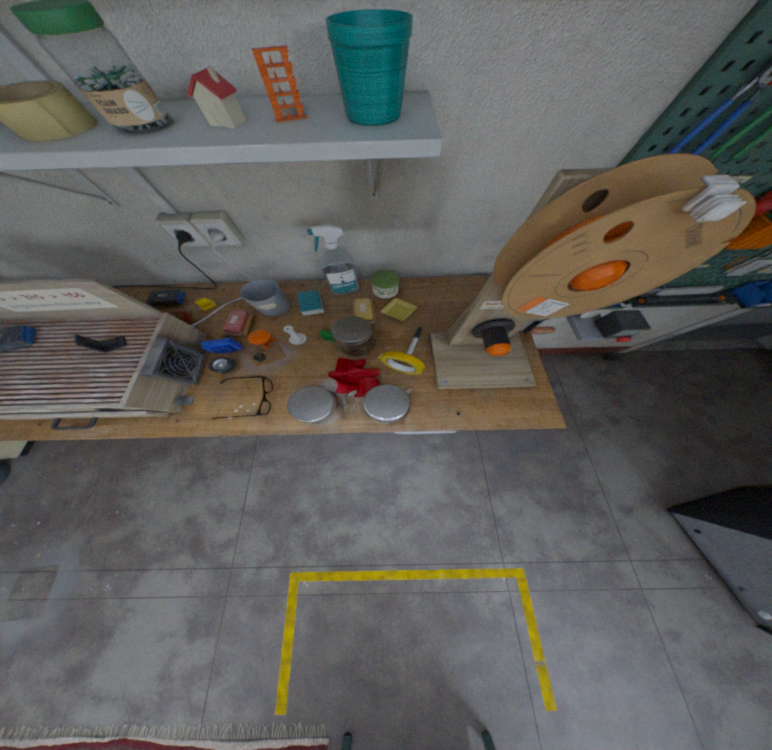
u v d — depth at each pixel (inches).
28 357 19.73
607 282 9.92
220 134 11.85
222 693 37.47
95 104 10.93
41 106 10.98
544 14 11.54
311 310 26.47
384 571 43.74
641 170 7.65
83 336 18.81
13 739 35.69
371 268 29.05
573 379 59.82
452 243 25.47
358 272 29.72
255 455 53.19
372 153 11.71
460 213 21.98
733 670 37.53
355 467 51.70
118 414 19.74
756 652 38.35
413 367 22.73
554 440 53.41
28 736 35.91
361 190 19.69
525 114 15.18
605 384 59.07
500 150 17.10
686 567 43.21
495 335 18.80
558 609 41.04
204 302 27.13
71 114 11.69
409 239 24.81
